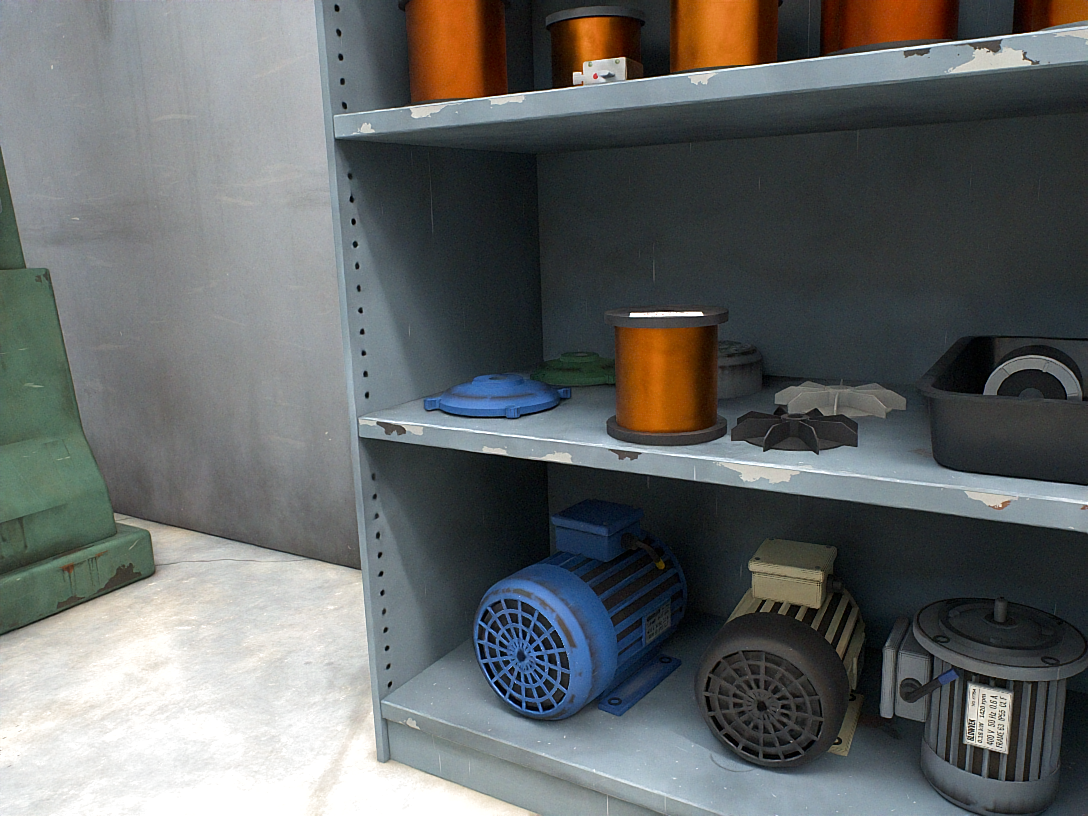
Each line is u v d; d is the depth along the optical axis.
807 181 1.139
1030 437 0.714
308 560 1.847
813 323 1.172
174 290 1.906
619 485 1.376
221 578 1.768
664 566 1.147
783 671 0.920
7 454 1.612
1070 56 0.620
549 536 1.468
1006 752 0.845
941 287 1.083
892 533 1.173
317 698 1.310
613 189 1.281
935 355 1.102
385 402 1.092
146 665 1.426
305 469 1.806
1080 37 0.614
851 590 1.218
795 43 1.113
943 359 0.892
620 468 0.875
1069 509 0.677
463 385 1.081
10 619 1.551
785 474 0.788
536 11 1.288
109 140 1.918
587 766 0.978
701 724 1.051
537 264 1.365
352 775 1.125
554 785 1.017
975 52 0.648
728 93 0.747
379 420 1.031
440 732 1.082
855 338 1.148
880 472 0.761
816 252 1.151
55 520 1.643
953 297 1.078
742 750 0.987
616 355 0.902
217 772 1.140
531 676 1.048
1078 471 0.704
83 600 1.667
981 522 1.113
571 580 1.050
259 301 1.776
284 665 1.411
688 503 1.321
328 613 1.593
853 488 0.760
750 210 1.185
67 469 1.683
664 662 1.179
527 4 1.283
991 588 1.123
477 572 1.295
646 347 0.863
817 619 0.984
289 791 1.097
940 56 0.661
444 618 1.235
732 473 0.815
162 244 1.896
